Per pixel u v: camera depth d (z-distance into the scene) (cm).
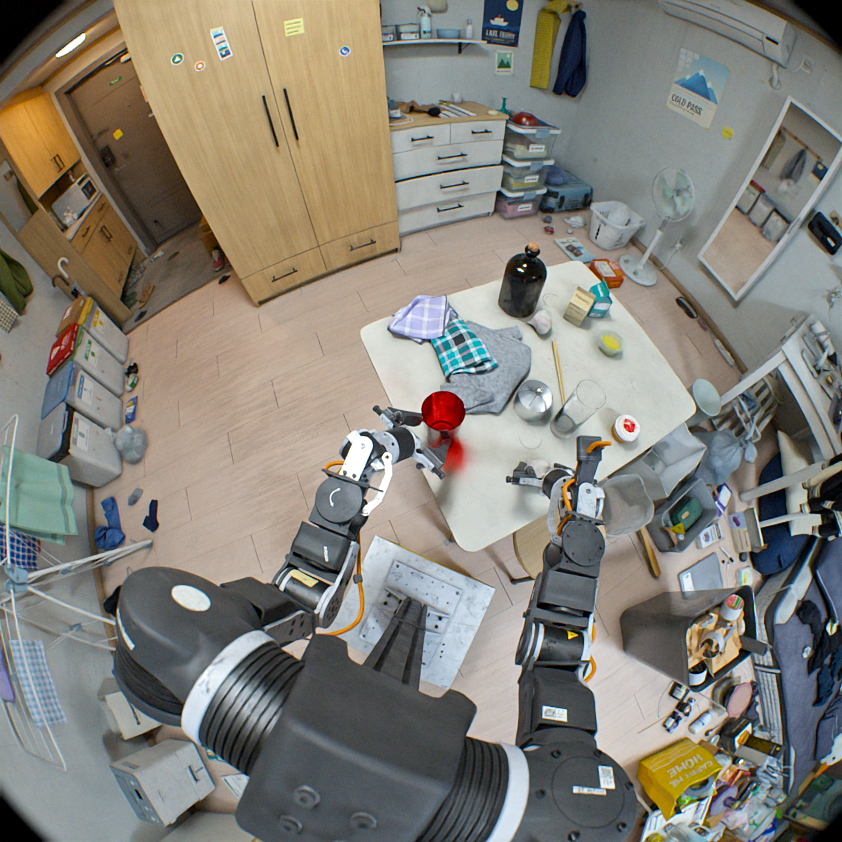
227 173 101.4
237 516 134.0
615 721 94.7
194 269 206.1
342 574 37.9
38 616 60.8
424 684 107.7
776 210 82.0
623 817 8.3
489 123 139.6
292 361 164.9
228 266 202.8
